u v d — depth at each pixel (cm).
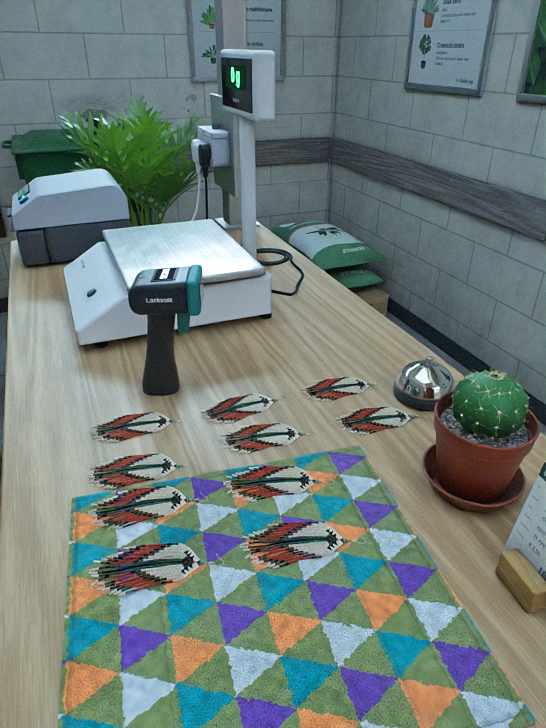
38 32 258.6
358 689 41.0
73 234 118.3
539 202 203.5
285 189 344.5
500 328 237.2
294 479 60.4
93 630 45.0
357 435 68.4
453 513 57.1
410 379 73.1
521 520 49.6
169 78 289.3
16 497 58.6
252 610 46.6
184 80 292.6
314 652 43.5
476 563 51.6
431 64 245.3
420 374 72.8
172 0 273.2
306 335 91.8
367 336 91.7
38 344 88.4
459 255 252.8
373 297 302.4
